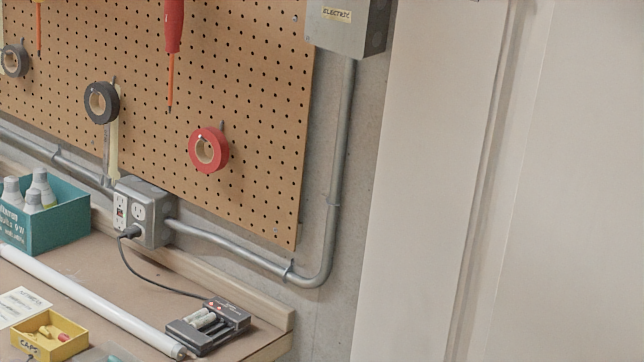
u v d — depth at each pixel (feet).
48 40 5.965
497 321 3.981
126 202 5.688
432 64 3.834
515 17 3.583
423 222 4.067
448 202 3.963
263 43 4.899
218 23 5.052
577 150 3.561
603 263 3.618
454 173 3.907
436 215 4.017
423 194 4.029
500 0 3.581
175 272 5.822
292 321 5.379
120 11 5.492
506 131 3.759
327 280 5.174
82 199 5.964
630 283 3.573
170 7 4.974
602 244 3.600
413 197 4.064
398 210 4.131
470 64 3.730
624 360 3.672
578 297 3.721
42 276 5.546
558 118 3.574
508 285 3.901
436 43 3.798
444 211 3.987
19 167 6.580
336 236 5.051
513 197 3.795
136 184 5.723
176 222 5.660
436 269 4.091
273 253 5.370
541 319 3.849
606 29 3.373
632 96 3.380
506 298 3.924
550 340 3.849
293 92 4.863
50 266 5.743
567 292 3.744
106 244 6.035
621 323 3.638
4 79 6.360
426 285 4.146
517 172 3.756
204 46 5.159
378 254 4.264
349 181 4.898
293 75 4.833
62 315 5.310
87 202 6.005
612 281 3.615
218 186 5.380
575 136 3.551
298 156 4.957
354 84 4.717
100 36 5.655
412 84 3.917
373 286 4.331
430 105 3.891
